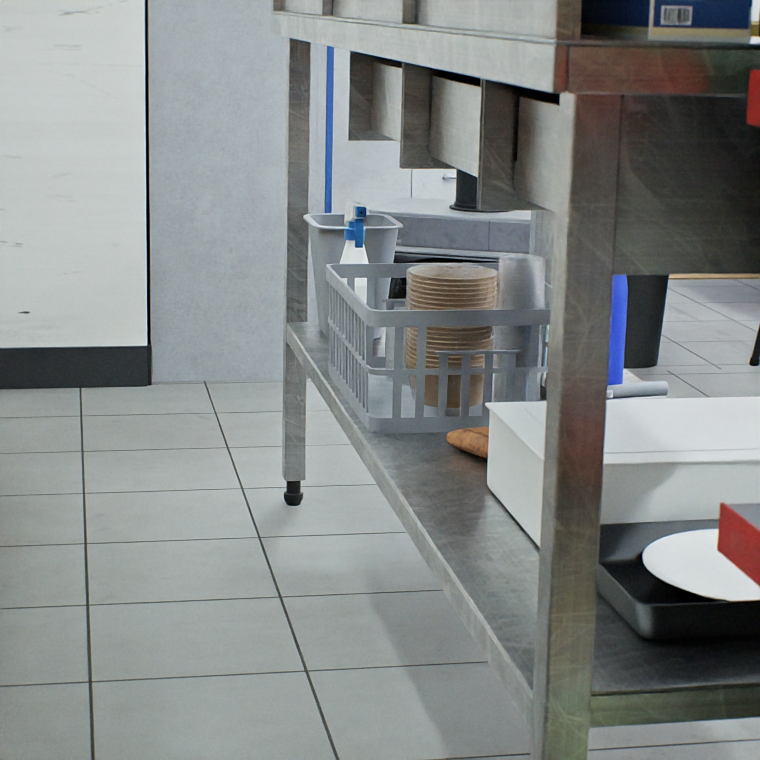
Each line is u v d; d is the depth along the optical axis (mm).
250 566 2777
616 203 1300
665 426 1913
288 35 2726
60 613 2547
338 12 2319
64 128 3868
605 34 1370
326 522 3019
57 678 2306
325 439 3585
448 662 2394
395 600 2636
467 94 1952
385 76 2455
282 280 4081
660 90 1260
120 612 2558
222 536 2928
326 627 2516
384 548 2884
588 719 1395
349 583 2708
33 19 3802
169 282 4032
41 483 3217
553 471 1348
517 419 1934
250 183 4015
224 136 3979
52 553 2818
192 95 3944
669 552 1720
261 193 4025
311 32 2468
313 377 2697
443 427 2281
